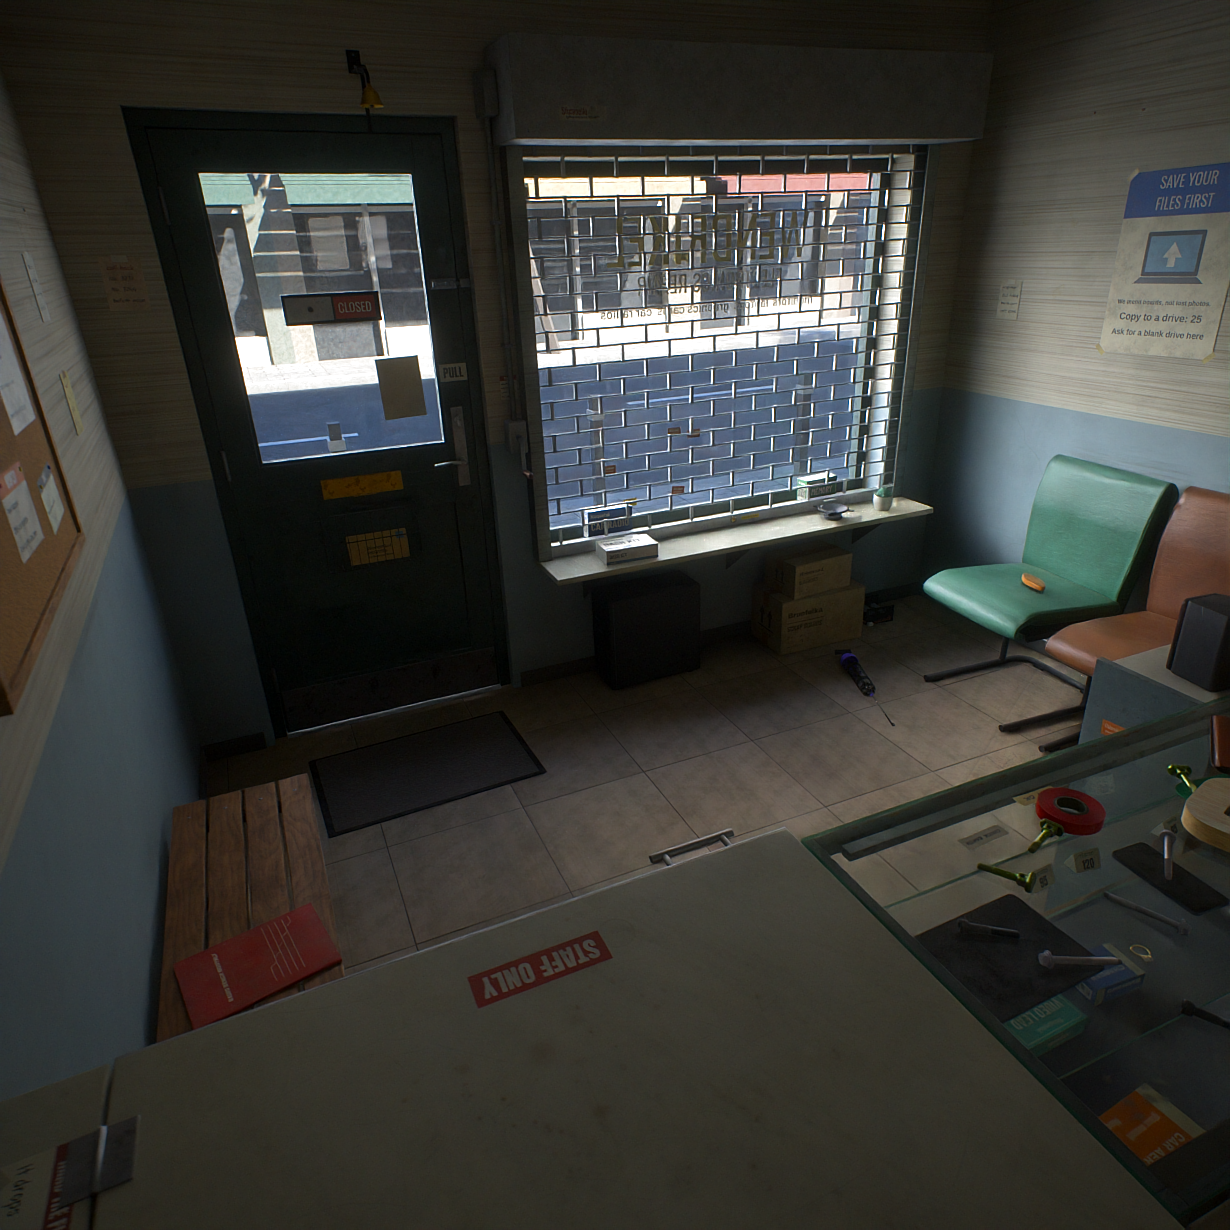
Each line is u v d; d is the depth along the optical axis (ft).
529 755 10.395
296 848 6.685
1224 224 9.197
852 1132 2.765
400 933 7.826
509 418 10.560
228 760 10.562
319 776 10.150
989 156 11.659
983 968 4.032
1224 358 9.441
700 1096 2.891
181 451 9.227
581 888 8.279
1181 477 10.103
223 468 9.587
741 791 9.605
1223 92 9.003
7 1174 2.760
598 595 11.528
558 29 9.270
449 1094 2.931
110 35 7.836
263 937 5.819
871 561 13.882
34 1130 2.890
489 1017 3.207
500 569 11.376
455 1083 2.967
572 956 3.457
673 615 11.726
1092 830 4.027
